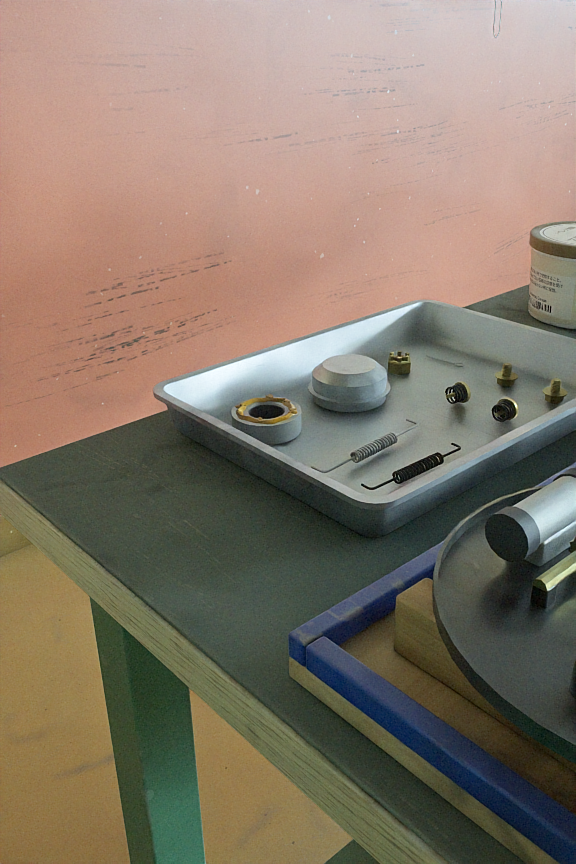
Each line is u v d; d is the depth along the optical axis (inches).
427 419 24.68
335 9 78.73
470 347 29.51
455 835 12.24
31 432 71.82
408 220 95.19
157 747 25.44
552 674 12.64
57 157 65.48
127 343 75.38
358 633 15.58
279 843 47.70
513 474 21.80
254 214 80.22
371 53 83.45
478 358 28.98
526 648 13.17
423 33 87.29
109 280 72.07
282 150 79.97
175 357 79.48
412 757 13.06
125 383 76.64
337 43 80.20
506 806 11.70
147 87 68.61
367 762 13.47
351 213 88.81
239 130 75.97
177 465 22.58
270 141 78.68
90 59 64.70
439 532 19.42
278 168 80.35
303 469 19.41
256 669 15.44
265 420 23.11
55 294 69.14
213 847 47.55
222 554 18.78
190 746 26.47
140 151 70.07
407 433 23.88
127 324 74.73
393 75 86.39
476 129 97.94
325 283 89.62
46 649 62.85
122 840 48.07
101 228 69.98
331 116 82.65
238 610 16.99
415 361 28.84
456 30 90.40
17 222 65.04
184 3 68.38
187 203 74.80
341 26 79.86
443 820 12.47
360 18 81.08
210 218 76.98
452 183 98.22
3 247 64.94
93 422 75.70
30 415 71.23
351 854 38.65
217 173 75.89
